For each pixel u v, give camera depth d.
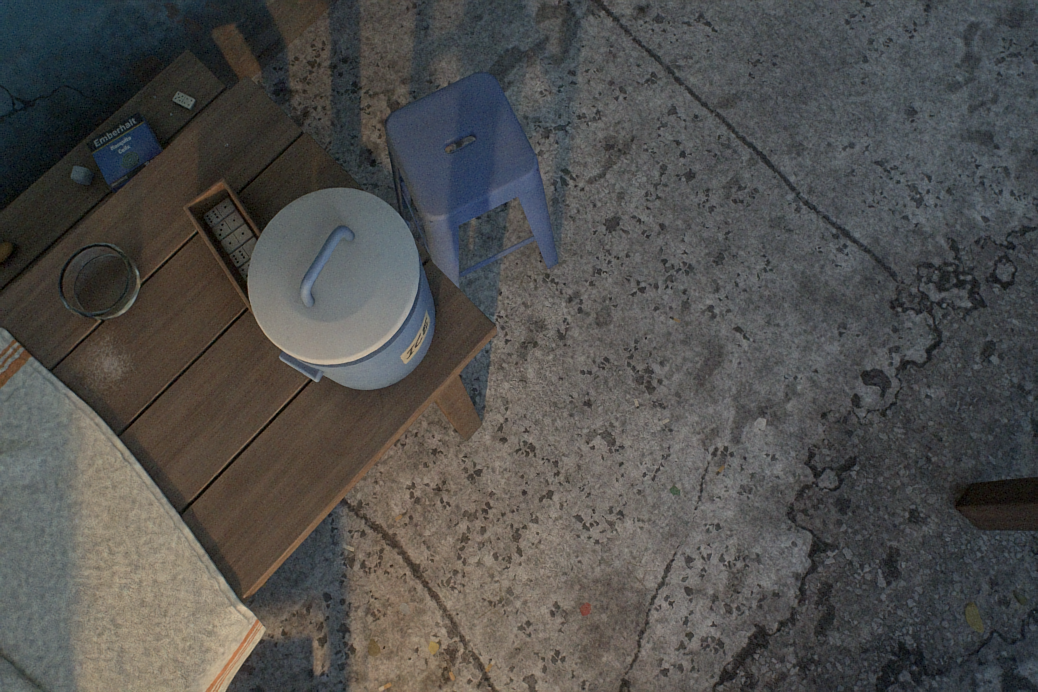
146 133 1.344
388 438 0.916
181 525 0.892
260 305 0.759
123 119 1.391
